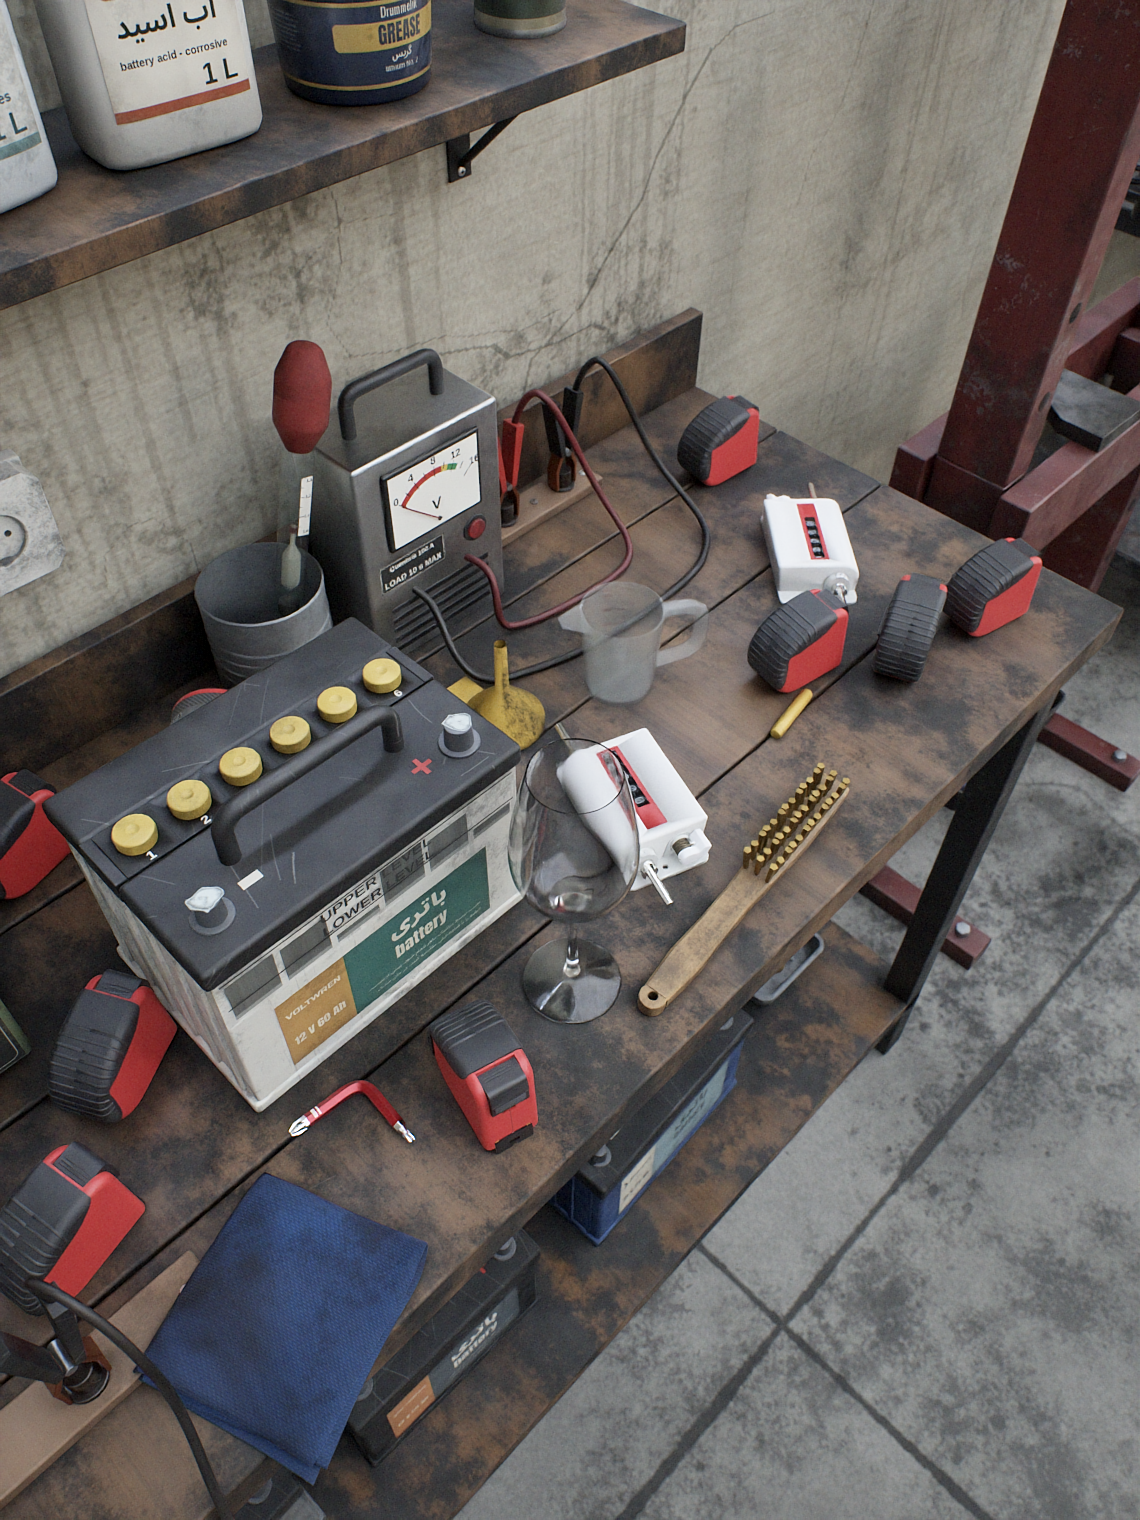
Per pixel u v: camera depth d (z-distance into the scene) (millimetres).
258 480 1017
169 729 764
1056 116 1069
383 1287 700
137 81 643
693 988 842
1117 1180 1615
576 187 1102
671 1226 1419
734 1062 1467
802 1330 1484
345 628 828
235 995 682
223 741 758
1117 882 1942
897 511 1208
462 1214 735
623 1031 819
